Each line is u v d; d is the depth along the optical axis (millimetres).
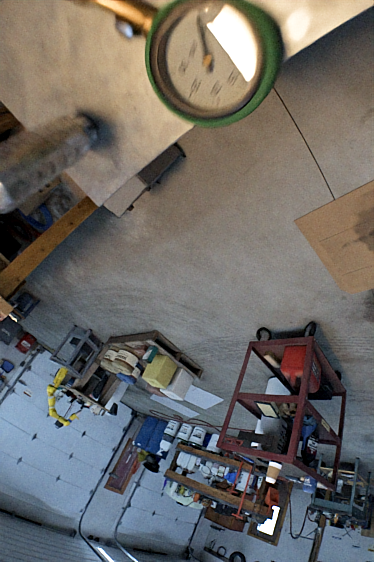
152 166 928
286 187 1026
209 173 1124
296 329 1653
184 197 1271
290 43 93
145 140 157
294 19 85
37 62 139
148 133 153
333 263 1182
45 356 5729
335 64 652
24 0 110
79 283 2436
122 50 120
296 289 1406
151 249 1655
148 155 165
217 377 2757
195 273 1654
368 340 1449
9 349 5261
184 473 5314
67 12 111
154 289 1976
